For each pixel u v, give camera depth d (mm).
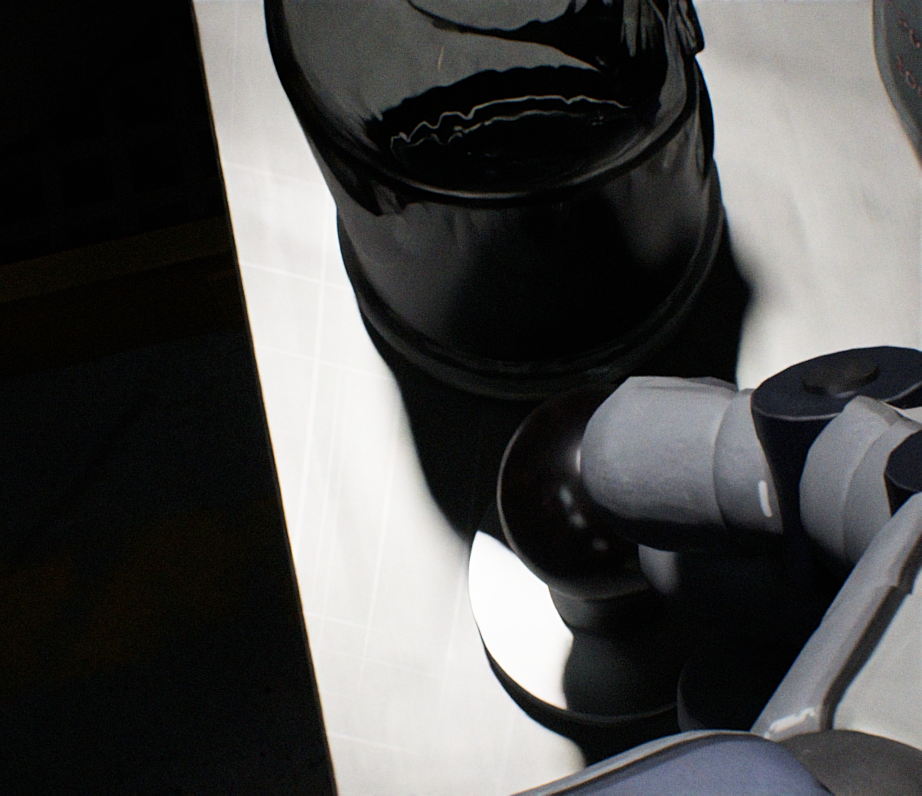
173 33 1392
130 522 1459
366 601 507
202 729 1417
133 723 1421
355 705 501
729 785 102
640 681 486
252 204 536
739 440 158
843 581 152
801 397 156
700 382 172
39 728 1424
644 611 478
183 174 1365
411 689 501
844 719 112
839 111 533
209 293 1415
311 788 1402
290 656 1427
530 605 492
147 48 1536
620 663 487
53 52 1306
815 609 178
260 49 548
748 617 182
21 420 1483
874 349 161
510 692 499
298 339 526
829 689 114
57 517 1463
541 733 496
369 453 517
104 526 1459
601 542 415
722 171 530
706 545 164
